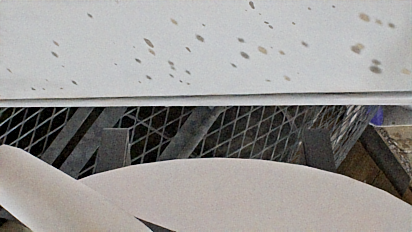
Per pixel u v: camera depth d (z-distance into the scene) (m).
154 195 0.108
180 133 1.047
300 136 1.334
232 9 0.224
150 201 0.107
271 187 0.109
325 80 0.225
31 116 1.040
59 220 0.084
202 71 0.257
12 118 1.122
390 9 0.190
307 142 0.143
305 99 0.237
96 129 1.024
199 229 0.102
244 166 0.114
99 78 0.301
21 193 0.095
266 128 1.195
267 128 1.197
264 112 1.188
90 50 0.288
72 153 1.011
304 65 0.225
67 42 0.293
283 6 0.211
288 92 0.241
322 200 0.109
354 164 2.044
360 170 2.057
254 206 0.106
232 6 0.223
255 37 0.228
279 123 1.217
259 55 0.233
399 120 1.934
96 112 1.099
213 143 1.137
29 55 0.319
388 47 0.200
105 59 0.287
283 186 0.110
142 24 0.255
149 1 0.243
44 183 0.092
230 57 0.242
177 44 0.253
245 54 0.236
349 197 0.111
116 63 0.285
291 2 0.208
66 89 0.325
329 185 0.113
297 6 0.208
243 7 0.220
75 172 1.003
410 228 0.111
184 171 0.113
